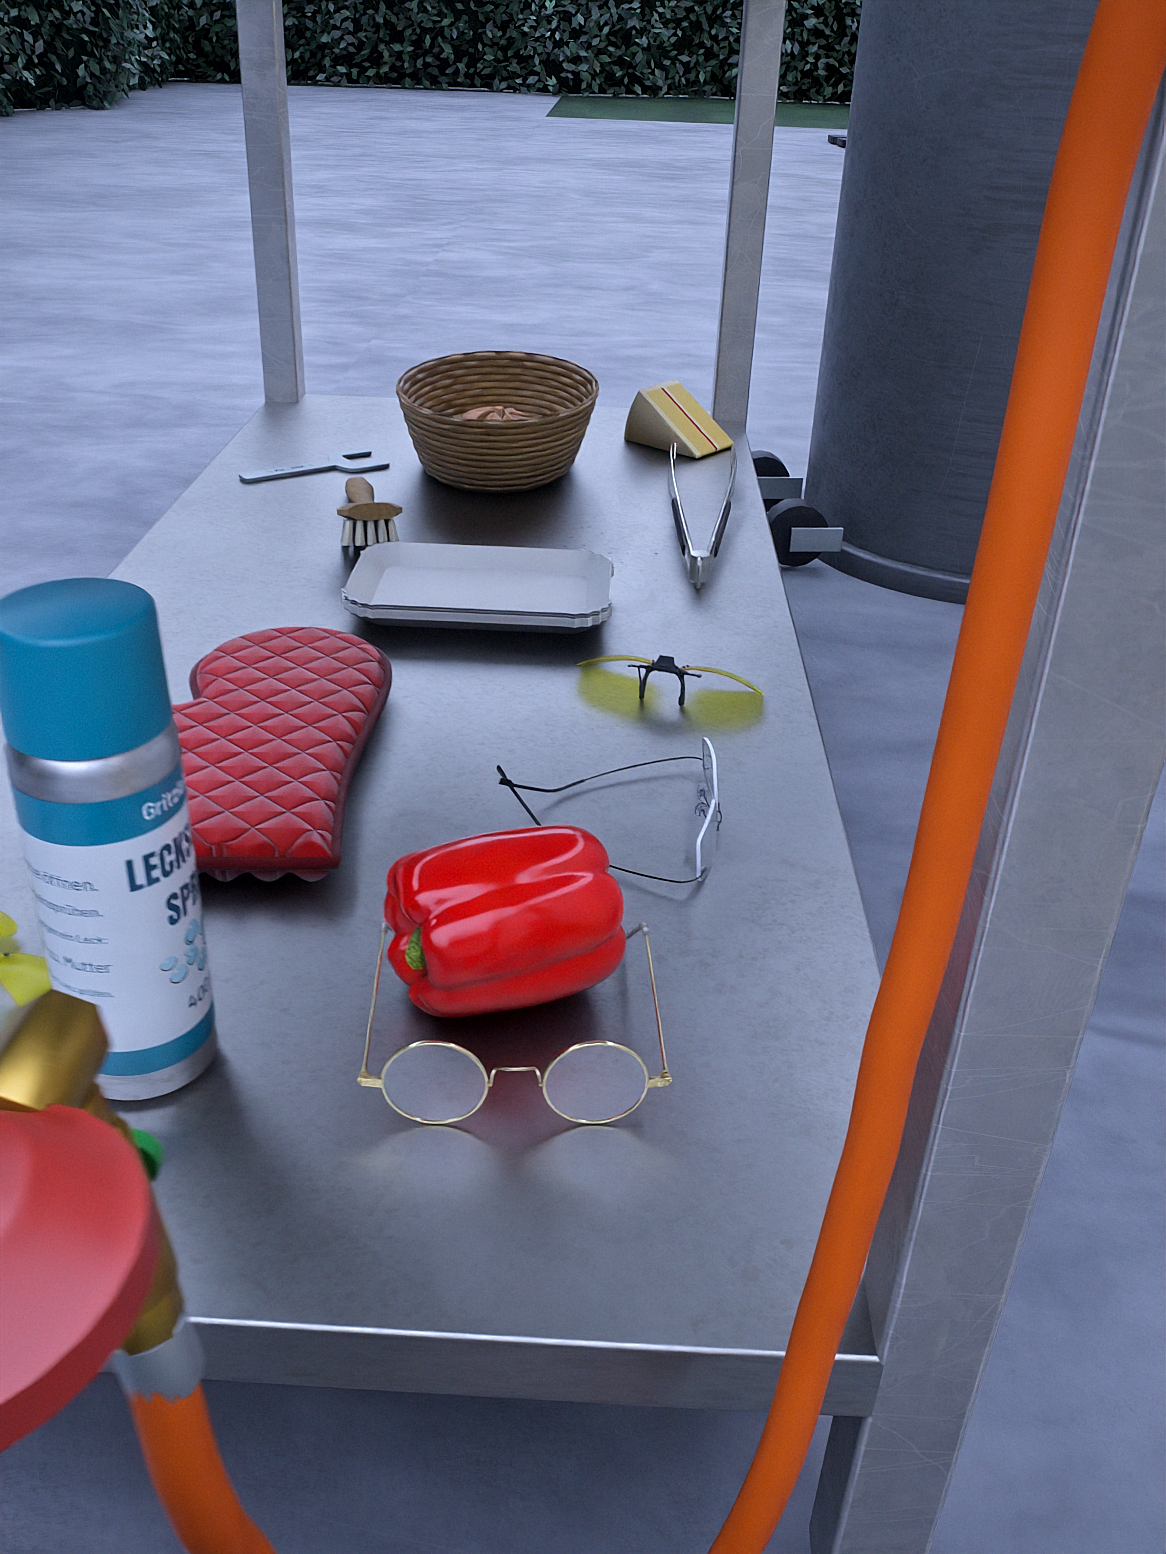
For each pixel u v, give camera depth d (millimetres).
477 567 1099
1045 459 276
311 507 1249
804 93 9997
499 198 4653
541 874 610
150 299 3041
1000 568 289
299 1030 627
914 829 1176
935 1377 487
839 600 1619
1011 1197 440
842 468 1672
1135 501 322
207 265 3425
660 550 1181
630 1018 642
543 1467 656
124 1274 194
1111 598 334
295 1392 686
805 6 9369
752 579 1130
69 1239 194
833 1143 576
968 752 310
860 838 1161
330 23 9650
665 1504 641
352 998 648
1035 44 1338
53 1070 233
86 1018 245
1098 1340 728
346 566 1126
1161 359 305
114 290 3119
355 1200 540
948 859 324
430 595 1049
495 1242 524
